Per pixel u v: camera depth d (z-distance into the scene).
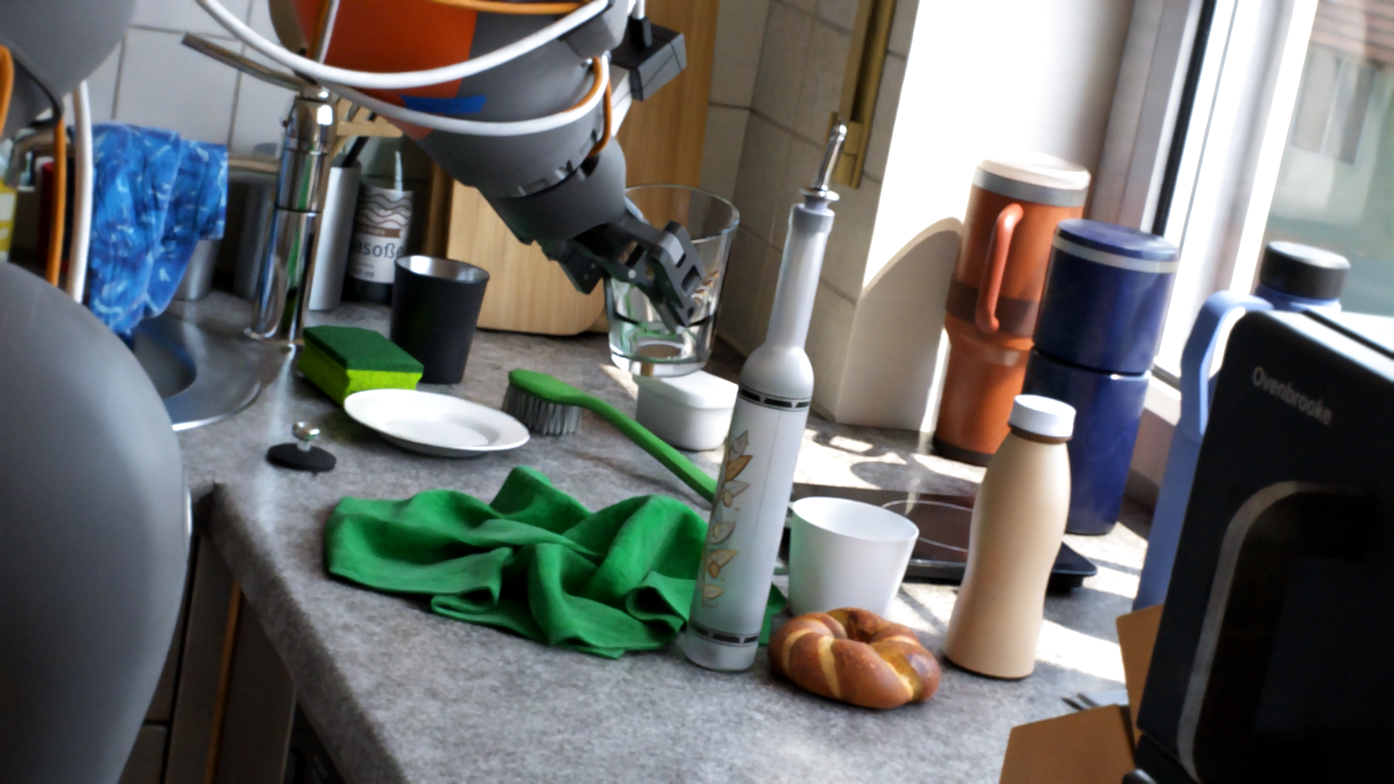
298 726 1.788
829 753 1.678
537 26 1.413
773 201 2.611
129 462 1.025
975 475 2.368
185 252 2.319
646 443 2.171
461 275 2.360
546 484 1.964
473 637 1.754
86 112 1.189
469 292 2.303
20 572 1.000
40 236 2.438
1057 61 2.425
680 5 2.594
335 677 1.652
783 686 1.776
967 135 2.415
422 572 1.831
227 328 2.366
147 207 2.260
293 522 1.904
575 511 1.949
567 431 2.258
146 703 1.076
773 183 2.614
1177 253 2.219
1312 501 1.022
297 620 1.735
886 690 1.754
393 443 2.127
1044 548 1.847
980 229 2.352
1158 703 1.155
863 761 1.676
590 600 1.832
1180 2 2.366
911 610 1.977
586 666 1.742
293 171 2.293
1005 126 2.425
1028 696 1.846
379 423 2.155
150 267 2.275
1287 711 1.071
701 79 2.608
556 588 1.788
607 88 1.519
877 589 1.894
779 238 2.592
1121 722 1.462
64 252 2.304
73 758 1.041
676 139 2.603
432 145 1.487
